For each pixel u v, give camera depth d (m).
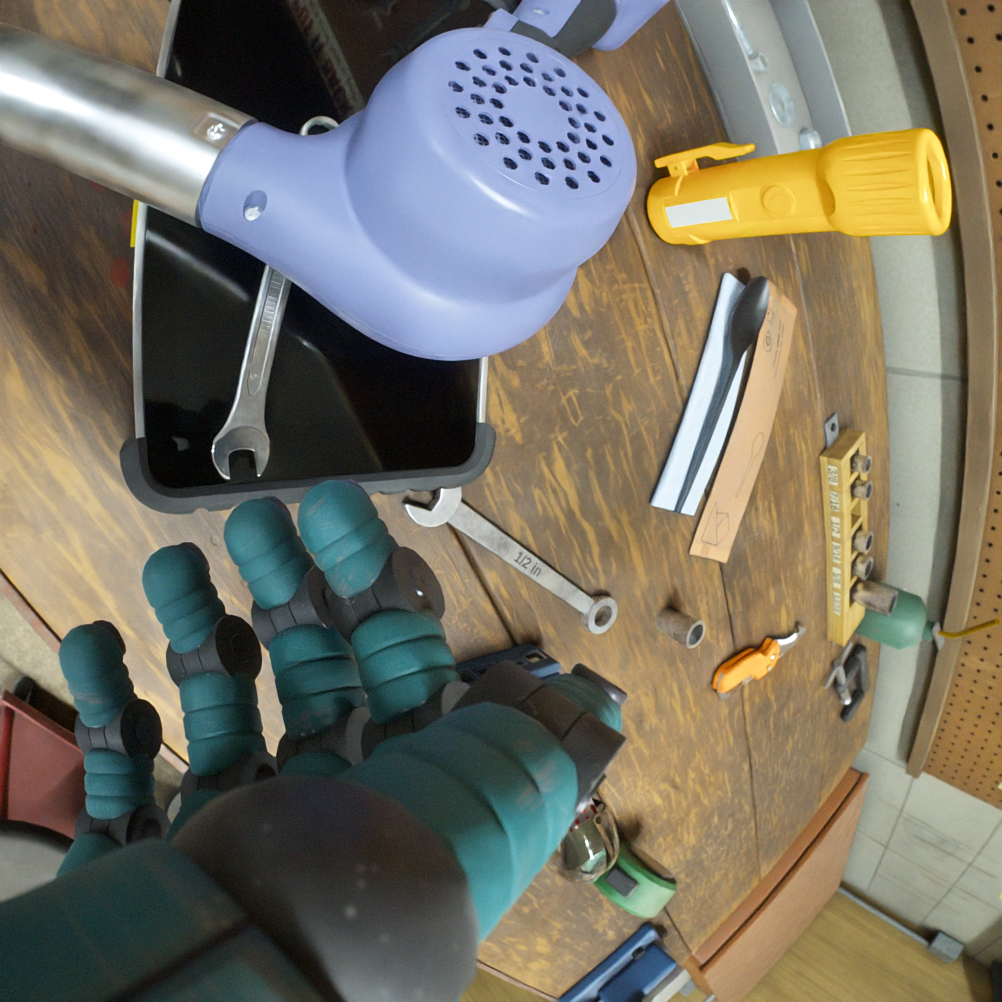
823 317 0.423
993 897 0.757
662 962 0.526
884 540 0.637
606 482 0.323
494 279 0.127
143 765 0.084
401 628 0.084
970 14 0.231
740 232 0.254
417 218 0.112
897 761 0.859
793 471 0.444
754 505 0.420
